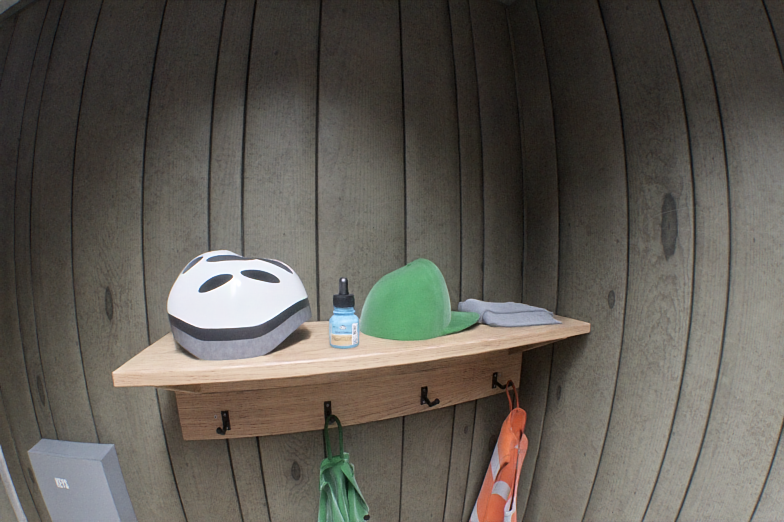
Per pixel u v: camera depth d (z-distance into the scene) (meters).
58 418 0.480
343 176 0.637
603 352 0.571
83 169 0.443
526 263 0.826
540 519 0.748
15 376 0.416
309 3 0.545
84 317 0.490
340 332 0.452
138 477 0.571
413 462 0.795
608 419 0.550
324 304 0.664
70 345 0.482
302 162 0.606
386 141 0.653
